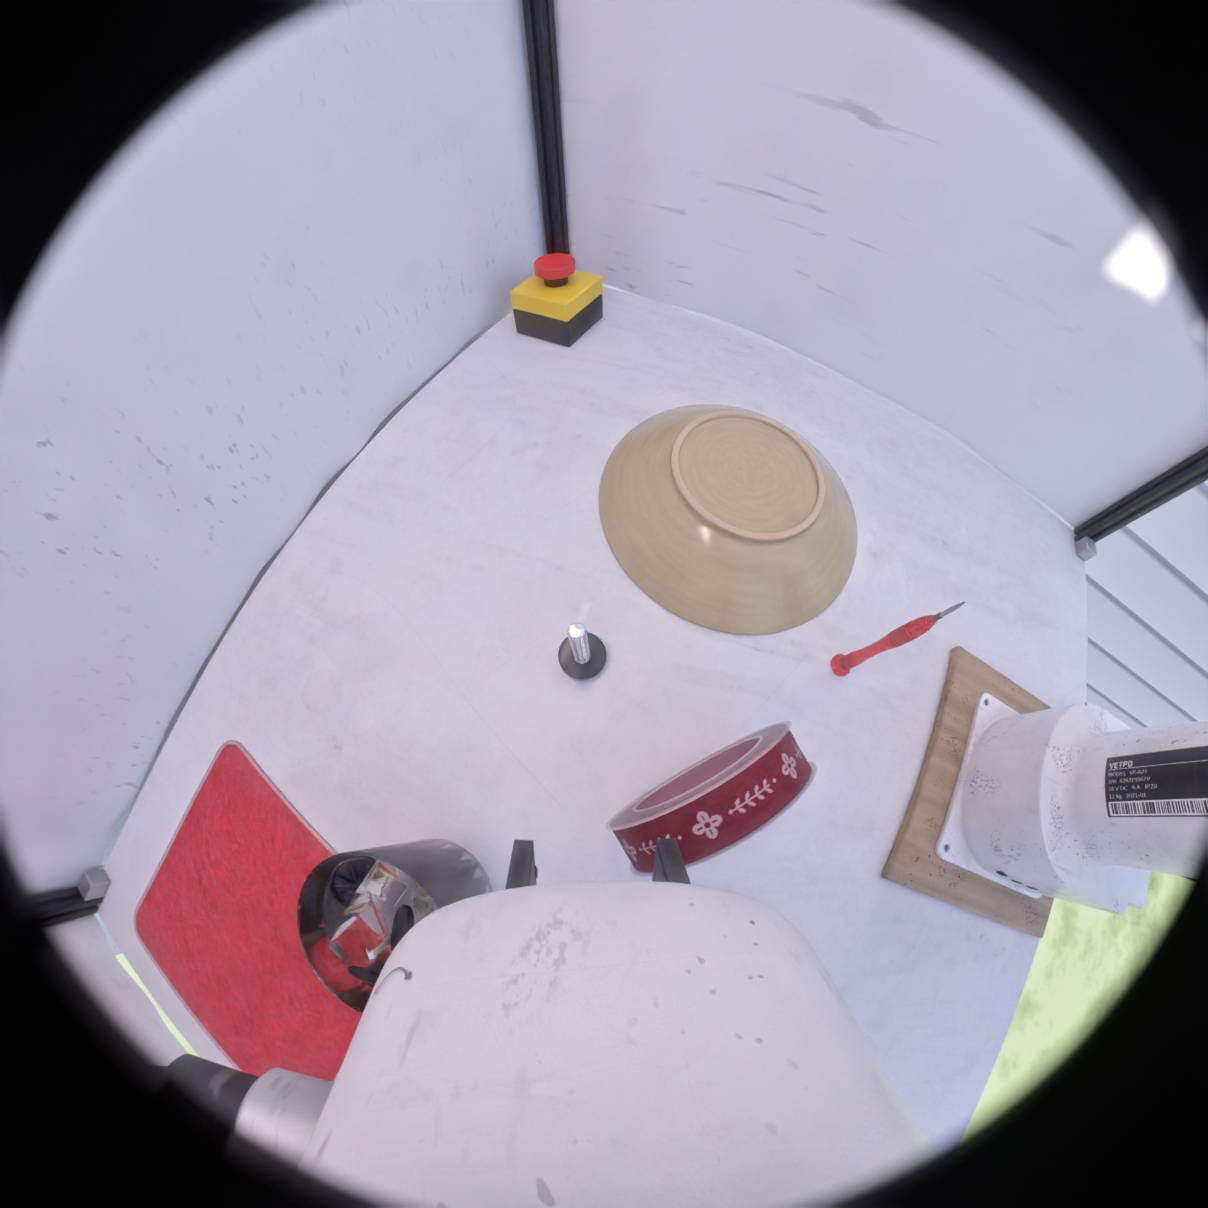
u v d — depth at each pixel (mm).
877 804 233
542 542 306
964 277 228
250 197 144
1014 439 306
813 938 201
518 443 341
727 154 248
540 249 399
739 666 272
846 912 207
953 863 200
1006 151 140
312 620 284
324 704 260
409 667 272
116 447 149
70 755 164
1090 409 229
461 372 379
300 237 187
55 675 149
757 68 176
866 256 265
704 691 266
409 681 268
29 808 138
